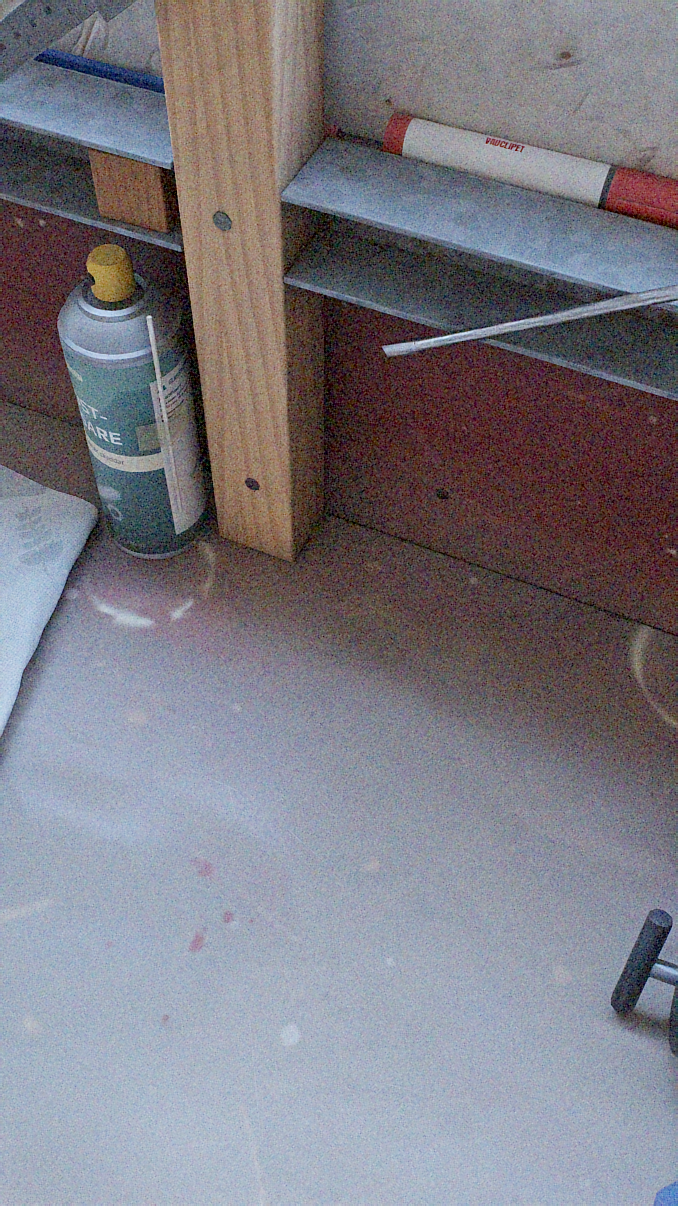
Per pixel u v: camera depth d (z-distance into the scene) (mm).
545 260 376
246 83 366
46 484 608
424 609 563
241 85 368
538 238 383
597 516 516
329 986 451
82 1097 424
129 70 447
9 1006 443
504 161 402
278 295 435
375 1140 417
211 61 365
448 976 454
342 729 521
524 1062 434
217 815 494
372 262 432
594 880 479
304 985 451
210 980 451
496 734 521
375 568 578
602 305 370
